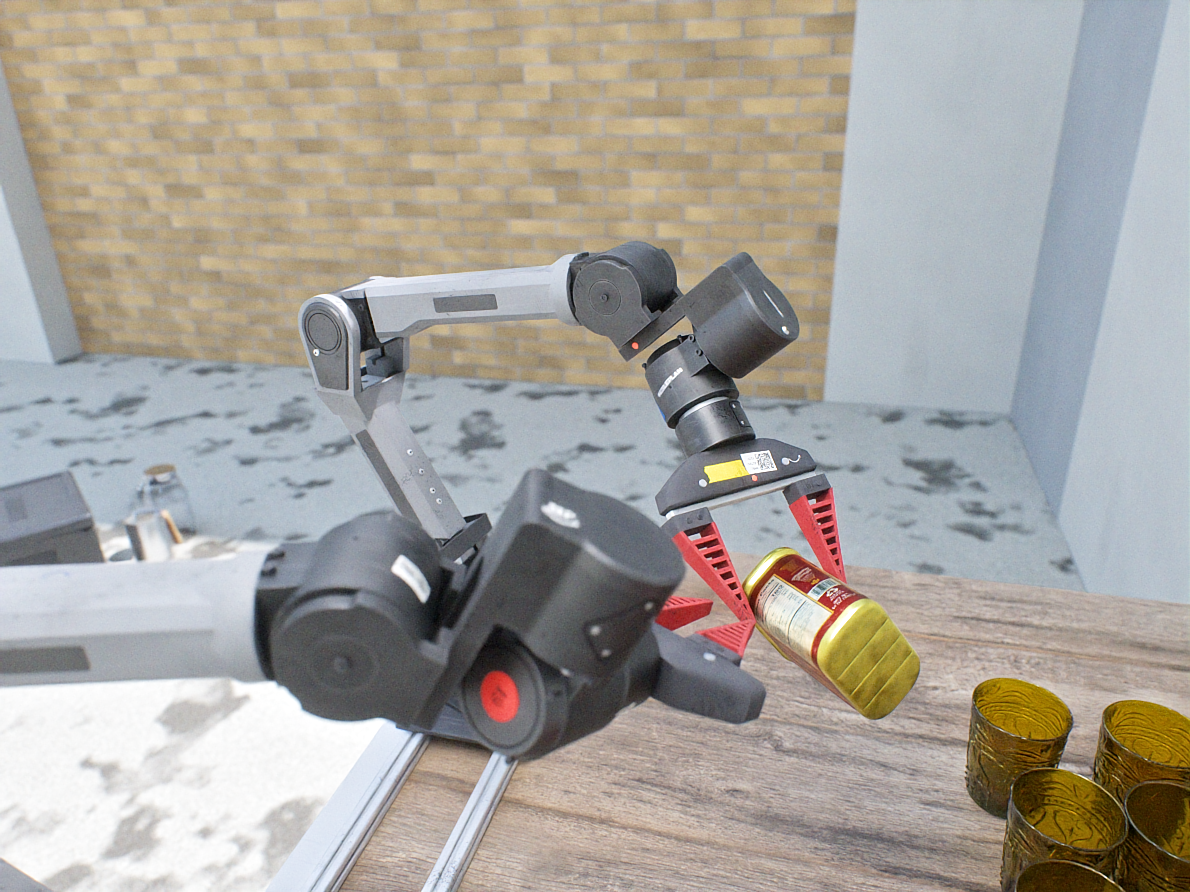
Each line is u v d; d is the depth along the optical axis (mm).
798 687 930
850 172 3410
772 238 3590
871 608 524
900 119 3289
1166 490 1945
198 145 4107
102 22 3981
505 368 4160
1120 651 970
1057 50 3071
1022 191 3279
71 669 337
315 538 2840
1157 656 960
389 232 4031
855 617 519
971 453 3293
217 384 4263
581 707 361
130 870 1677
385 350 822
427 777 828
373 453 805
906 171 3356
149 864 1689
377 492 3134
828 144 3389
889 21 3169
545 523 320
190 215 4274
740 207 3573
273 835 1744
